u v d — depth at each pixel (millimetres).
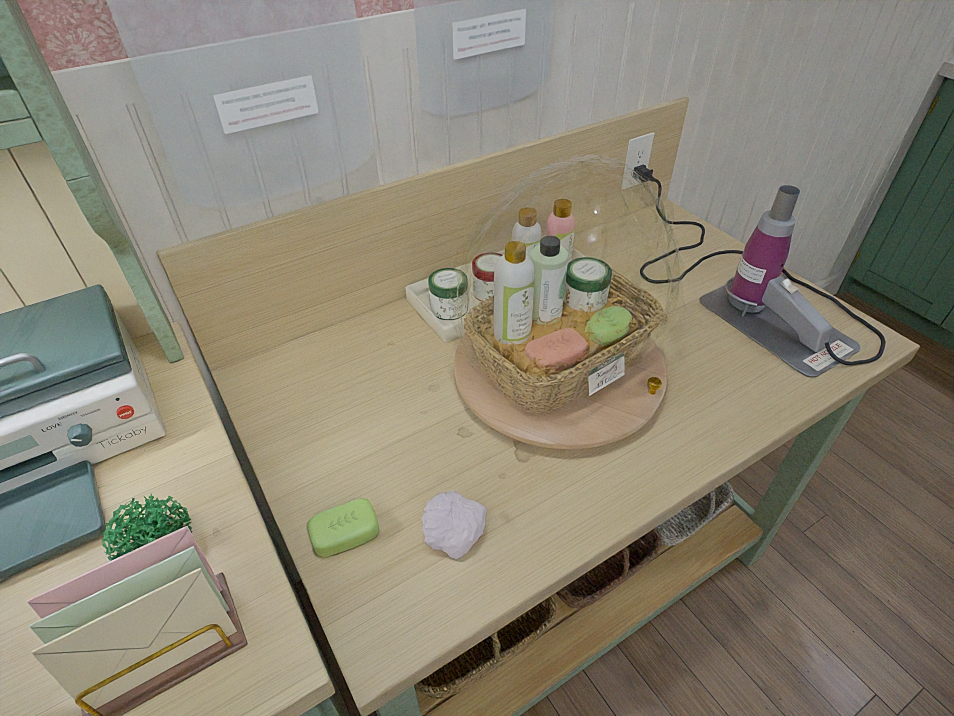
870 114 1792
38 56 590
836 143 1784
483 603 755
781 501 1429
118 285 889
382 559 798
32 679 592
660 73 1239
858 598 1571
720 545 1488
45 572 672
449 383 1030
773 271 1078
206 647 602
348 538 791
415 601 757
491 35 917
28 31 610
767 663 1457
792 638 1499
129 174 821
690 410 982
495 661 1182
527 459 914
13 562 673
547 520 838
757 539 1528
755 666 1453
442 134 1048
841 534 1703
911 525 1722
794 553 1663
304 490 877
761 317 1139
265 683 587
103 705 567
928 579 1606
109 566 569
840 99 1657
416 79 963
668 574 1435
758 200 1737
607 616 1364
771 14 1313
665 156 1379
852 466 1870
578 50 1097
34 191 764
